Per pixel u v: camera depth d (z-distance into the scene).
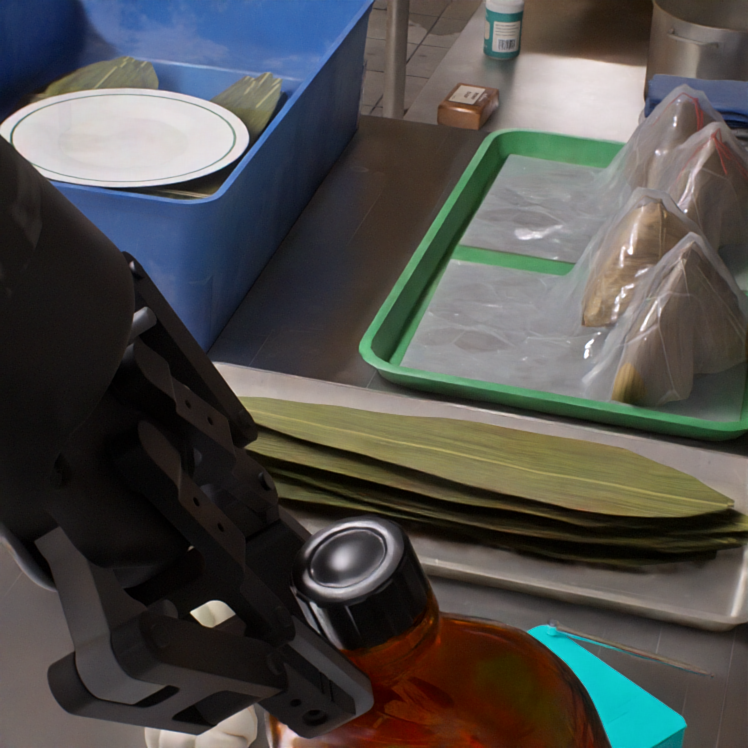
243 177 1.401
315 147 1.633
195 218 1.339
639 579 1.195
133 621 0.388
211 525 0.428
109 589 0.399
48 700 1.071
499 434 1.263
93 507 0.397
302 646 0.458
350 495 1.224
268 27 1.785
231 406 0.488
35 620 1.134
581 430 1.311
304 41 1.782
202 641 0.407
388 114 3.297
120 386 0.434
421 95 3.563
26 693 1.076
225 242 1.398
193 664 0.398
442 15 4.554
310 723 0.468
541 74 3.684
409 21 4.507
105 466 0.412
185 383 0.482
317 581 0.471
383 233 1.613
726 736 1.070
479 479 1.210
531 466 1.235
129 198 1.337
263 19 1.783
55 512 0.393
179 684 0.401
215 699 0.429
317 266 1.554
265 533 0.482
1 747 1.036
